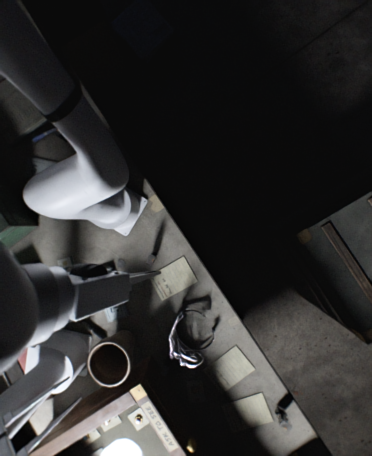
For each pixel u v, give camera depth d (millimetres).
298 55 1198
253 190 1229
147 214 541
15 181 580
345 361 1181
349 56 1170
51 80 173
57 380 460
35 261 575
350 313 702
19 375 579
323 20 1183
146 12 1245
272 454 511
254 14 1223
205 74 1255
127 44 1287
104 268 234
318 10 1186
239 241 1240
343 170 1177
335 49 1177
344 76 1173
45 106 180
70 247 564
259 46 1221
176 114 1275
